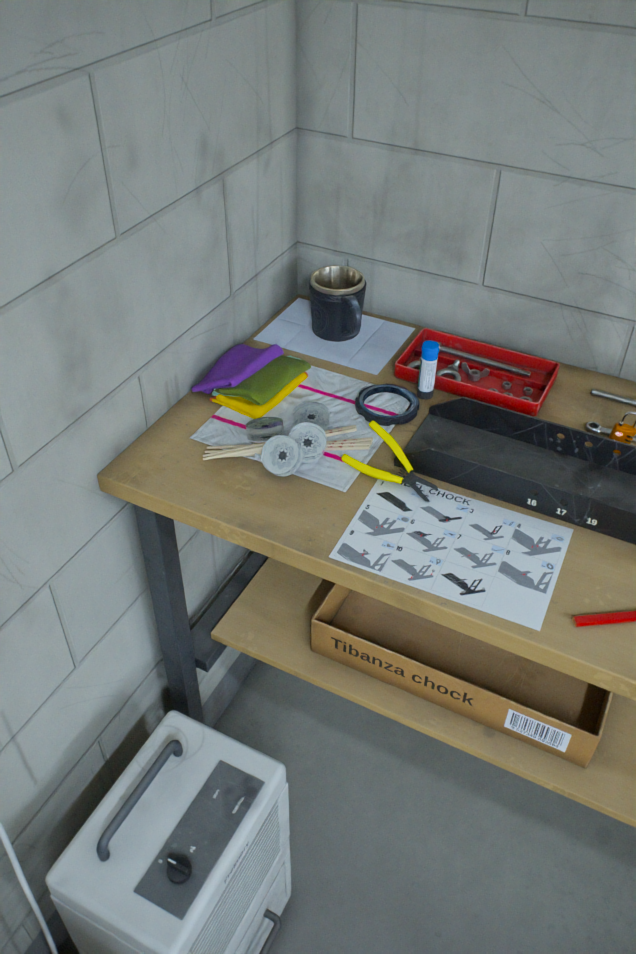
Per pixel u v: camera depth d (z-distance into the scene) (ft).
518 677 4.652
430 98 3.975
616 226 3.922
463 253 4.378
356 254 4.694
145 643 4.691
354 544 3.411
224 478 3.727
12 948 4.409
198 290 4.031
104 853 3.662
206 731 4.210
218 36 3.543
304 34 4.079
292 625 4.944
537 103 3.761
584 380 4.353
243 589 5.236
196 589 5.078
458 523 3.512
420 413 4.117
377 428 3.766
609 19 3.434
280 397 4.145
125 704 4.704
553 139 3.821
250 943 4.553
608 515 3.398
